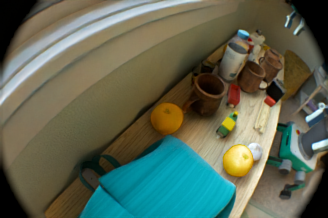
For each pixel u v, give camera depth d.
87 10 0.176
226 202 0.182
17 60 0.106
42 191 0.225
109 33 0.151
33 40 0.130
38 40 0.128
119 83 0.280
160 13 0.192
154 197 0.175
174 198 0.178
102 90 0.252
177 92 0.463
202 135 0.390
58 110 0.175
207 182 0.199
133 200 0.170
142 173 0.192
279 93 0.428
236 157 0.291
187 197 0.180
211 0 0.274
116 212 0.148
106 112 0.299
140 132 0.383
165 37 0.281
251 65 0.460
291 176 0.893
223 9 0.412
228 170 0.302
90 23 0.150
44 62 0.107
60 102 0.172
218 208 0.177
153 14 0.183
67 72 0.156
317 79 0.888
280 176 0.902
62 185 0.287
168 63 0.389
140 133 0.381
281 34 1.137
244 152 0.293
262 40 0.640
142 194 0.175
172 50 0.363
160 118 0.334
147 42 0.250
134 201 0.169
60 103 0.173
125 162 0.337
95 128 0.296
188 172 0.205
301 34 0.932
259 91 0.506
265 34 1.294
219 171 0.338
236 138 0.390
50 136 0.196
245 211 0.764
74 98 0.191
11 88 0.087
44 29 0.148
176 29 0.292
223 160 0.322
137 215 0.161
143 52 0.280
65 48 0.119
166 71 0.409
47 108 0.156
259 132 0.402
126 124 0.403
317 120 0.168
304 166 0.579
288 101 1.385
